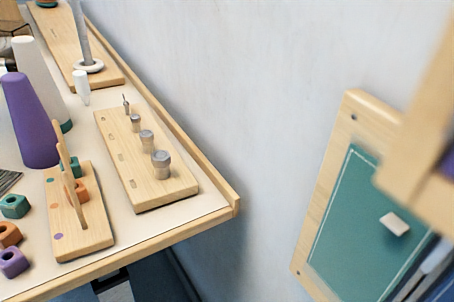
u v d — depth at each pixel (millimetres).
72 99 746
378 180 131
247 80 457
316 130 371
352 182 310
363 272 336
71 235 442
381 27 267
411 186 119
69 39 953
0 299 387
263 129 461
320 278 418
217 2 458
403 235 278
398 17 253
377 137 281
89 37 981
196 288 1111
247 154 522
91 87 777
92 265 435
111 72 819
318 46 330
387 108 276
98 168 580
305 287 461
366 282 336
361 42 287
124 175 535
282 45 374
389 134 270
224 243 739
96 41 1023
